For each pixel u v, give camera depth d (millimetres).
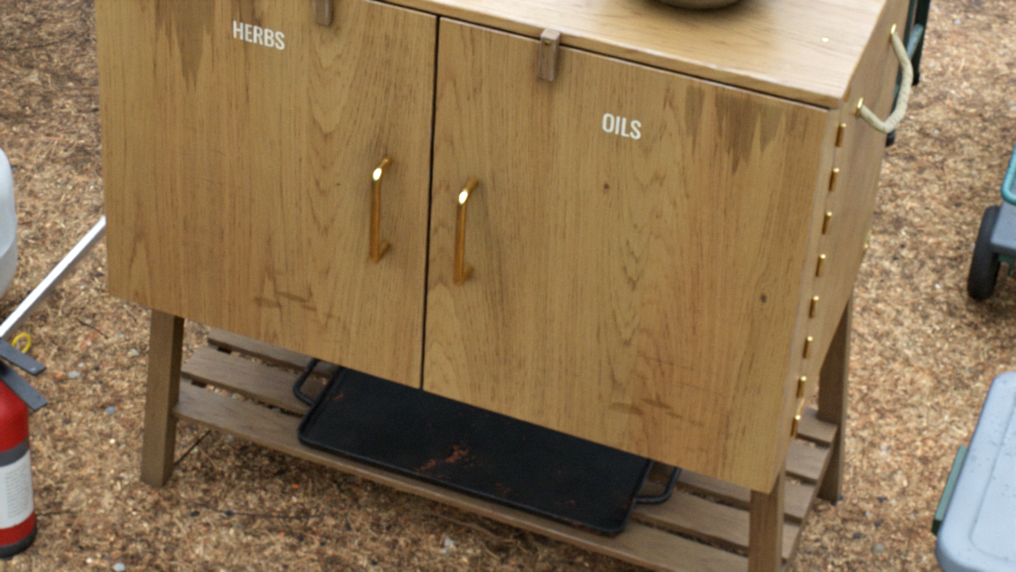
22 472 2859
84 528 2963
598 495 2843
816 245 2373
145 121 2597
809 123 2235
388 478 2868
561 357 2507
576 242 2423
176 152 2599
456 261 2449
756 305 2365
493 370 2557
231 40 2488
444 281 2525
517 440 2930
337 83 2455
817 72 2243
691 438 2485
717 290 2376
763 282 2347
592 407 2523
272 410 2977
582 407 2529
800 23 2328
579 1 2355
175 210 2643
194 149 2586
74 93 3905
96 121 3829
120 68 2574
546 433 2944
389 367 2621
